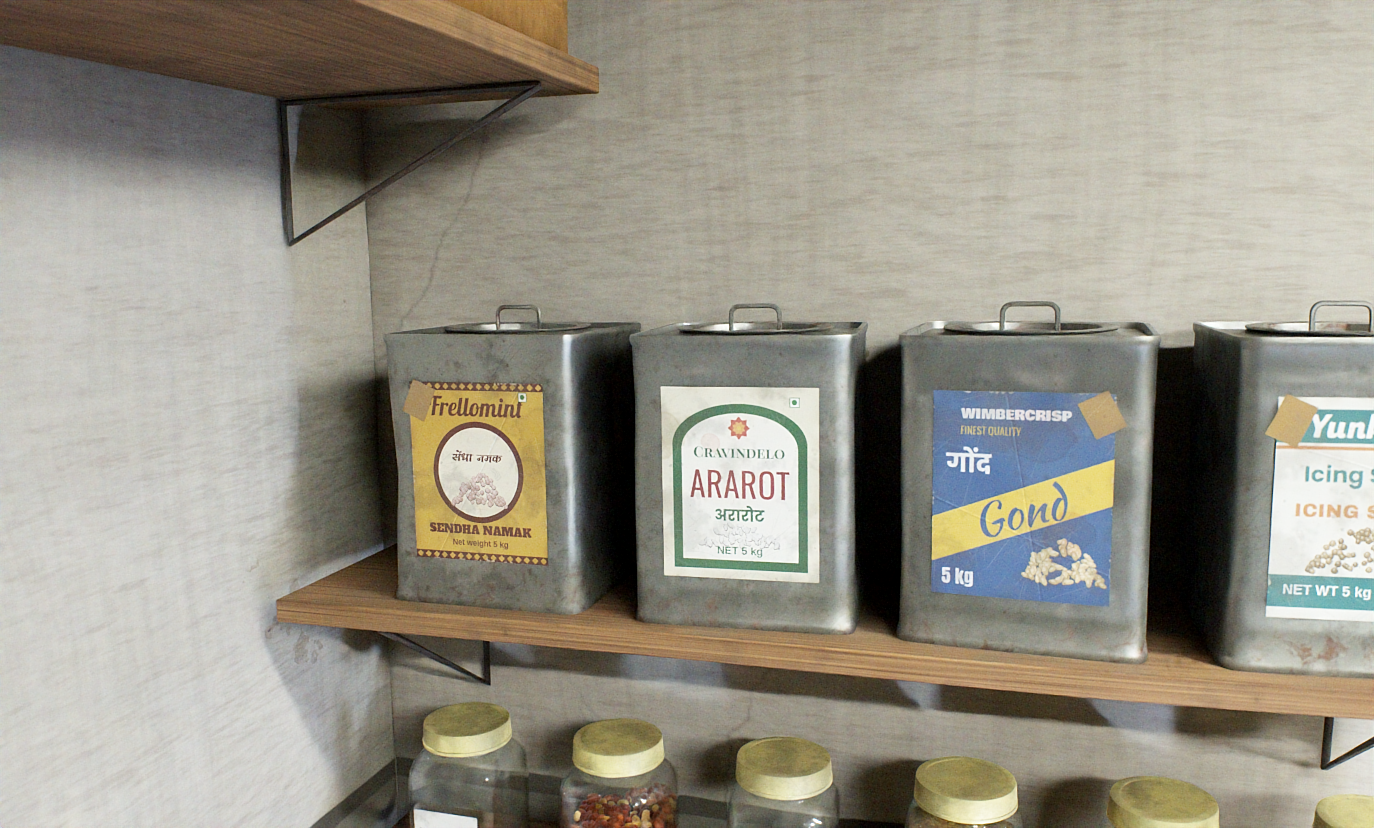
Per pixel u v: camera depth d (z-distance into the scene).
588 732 1.098
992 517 0.871
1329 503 0.796
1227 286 0.991
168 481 0.954
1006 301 1.048
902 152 1.058
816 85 1.074
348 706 1.225
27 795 0.814
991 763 1.015
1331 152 0.952
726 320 1.131
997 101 1.028
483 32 0.848
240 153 1.034
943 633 0.894
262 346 1.071
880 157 1.065
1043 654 0.868
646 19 1.115
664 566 0.952
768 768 1.015
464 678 1.279
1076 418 0.840
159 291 0.939
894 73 1.051
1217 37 0.966
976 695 1.105
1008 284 1.046
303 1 0.682
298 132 1.117
